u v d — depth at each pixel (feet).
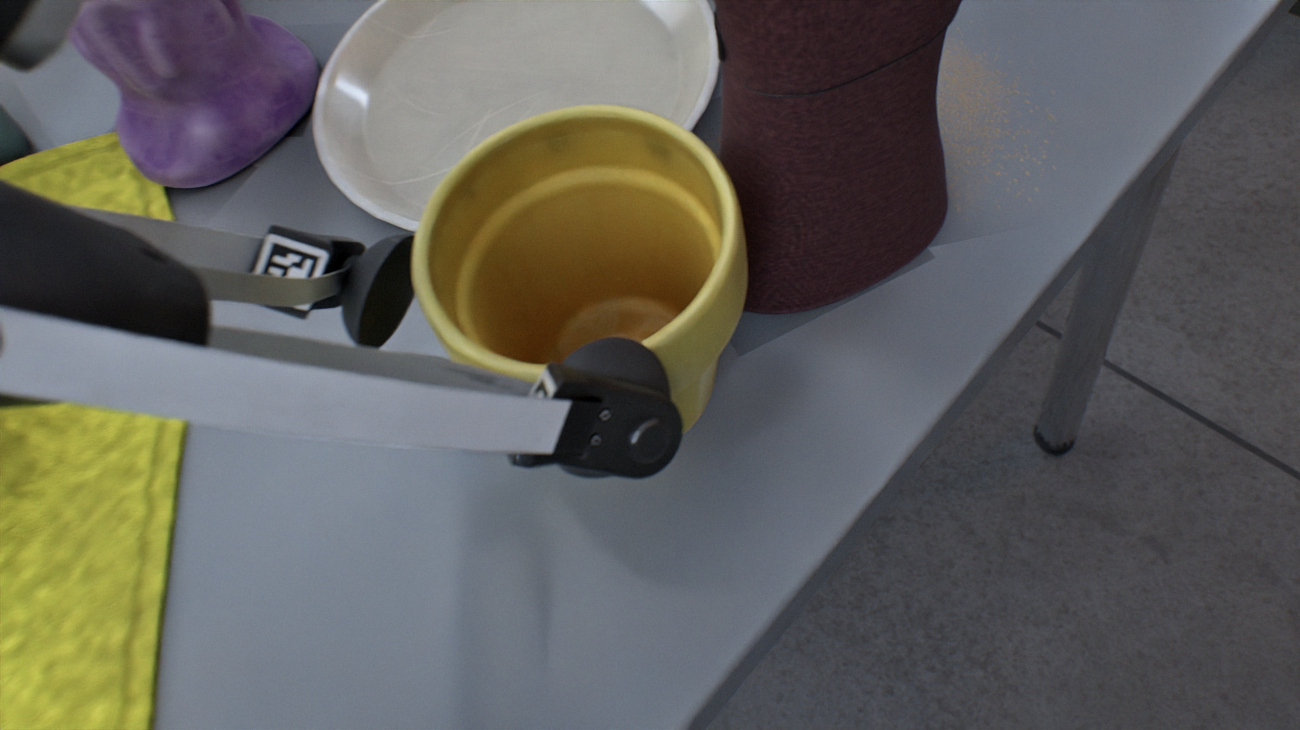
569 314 1.333
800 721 3.251
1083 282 2.881
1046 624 3.301
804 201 1.179
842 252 1.255
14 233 0.574
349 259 1.112
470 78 1.668
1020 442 3.667
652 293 1.328
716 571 1.148
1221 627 3.215
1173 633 3.227
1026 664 3.243
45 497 1.328
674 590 1.143
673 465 1.230
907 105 1.132
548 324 1.312
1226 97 4.411
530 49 1.686
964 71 1.522
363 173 1.553
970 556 3.464
